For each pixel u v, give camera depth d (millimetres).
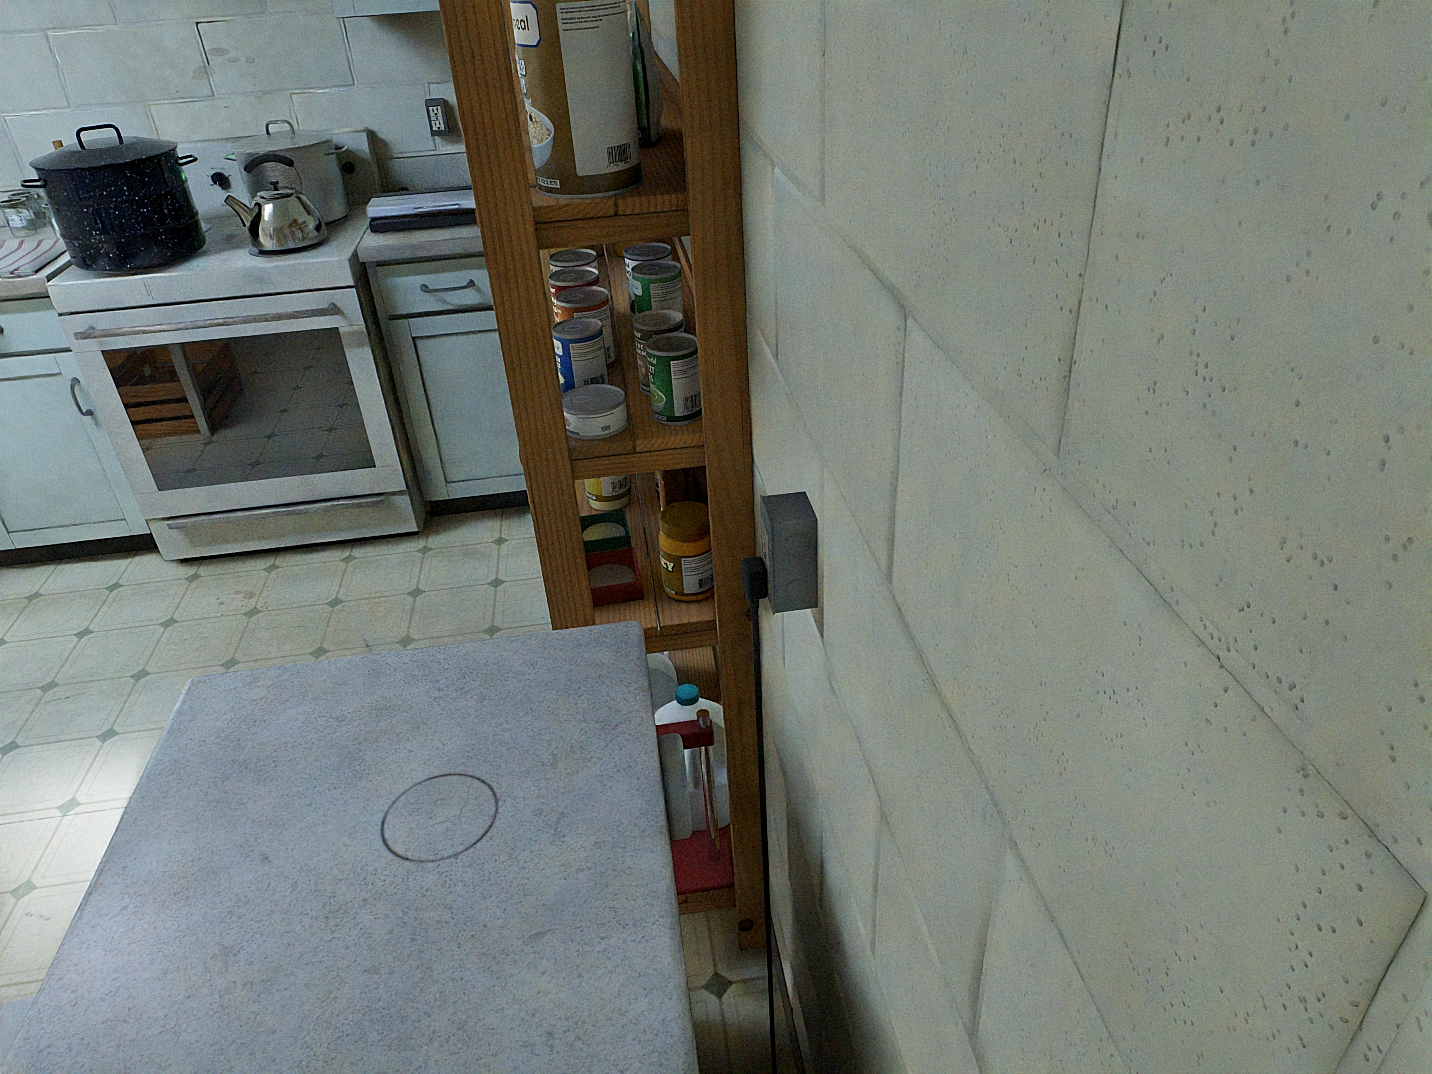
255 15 2859
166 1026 839
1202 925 324
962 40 435
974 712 526
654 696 1968
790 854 1387
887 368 611
